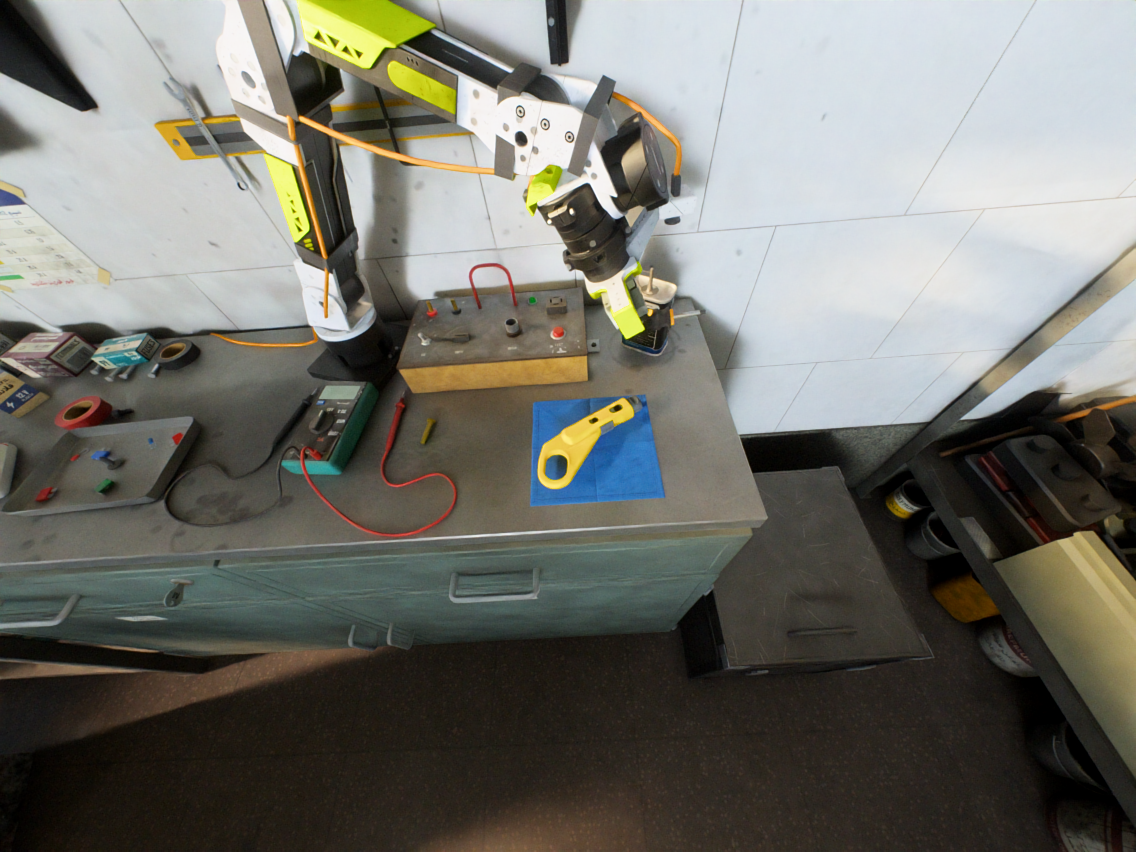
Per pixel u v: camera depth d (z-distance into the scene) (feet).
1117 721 2.453
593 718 3.537
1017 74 1.588
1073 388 3.306
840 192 1.936
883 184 1.913
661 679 3.678
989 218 2.073
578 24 1.422
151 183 1.786
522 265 2.189
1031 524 3.054
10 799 3.382
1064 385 3.268
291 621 2.582
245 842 3.201
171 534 1.645
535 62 1.502
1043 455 3.120
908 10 1.426
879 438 3.791
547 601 2.391
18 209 1.849
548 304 2.005
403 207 1.913
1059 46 1.523
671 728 3.460
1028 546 3.081
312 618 2.530
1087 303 2.430
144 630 2.636
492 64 1.083
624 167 1.059
